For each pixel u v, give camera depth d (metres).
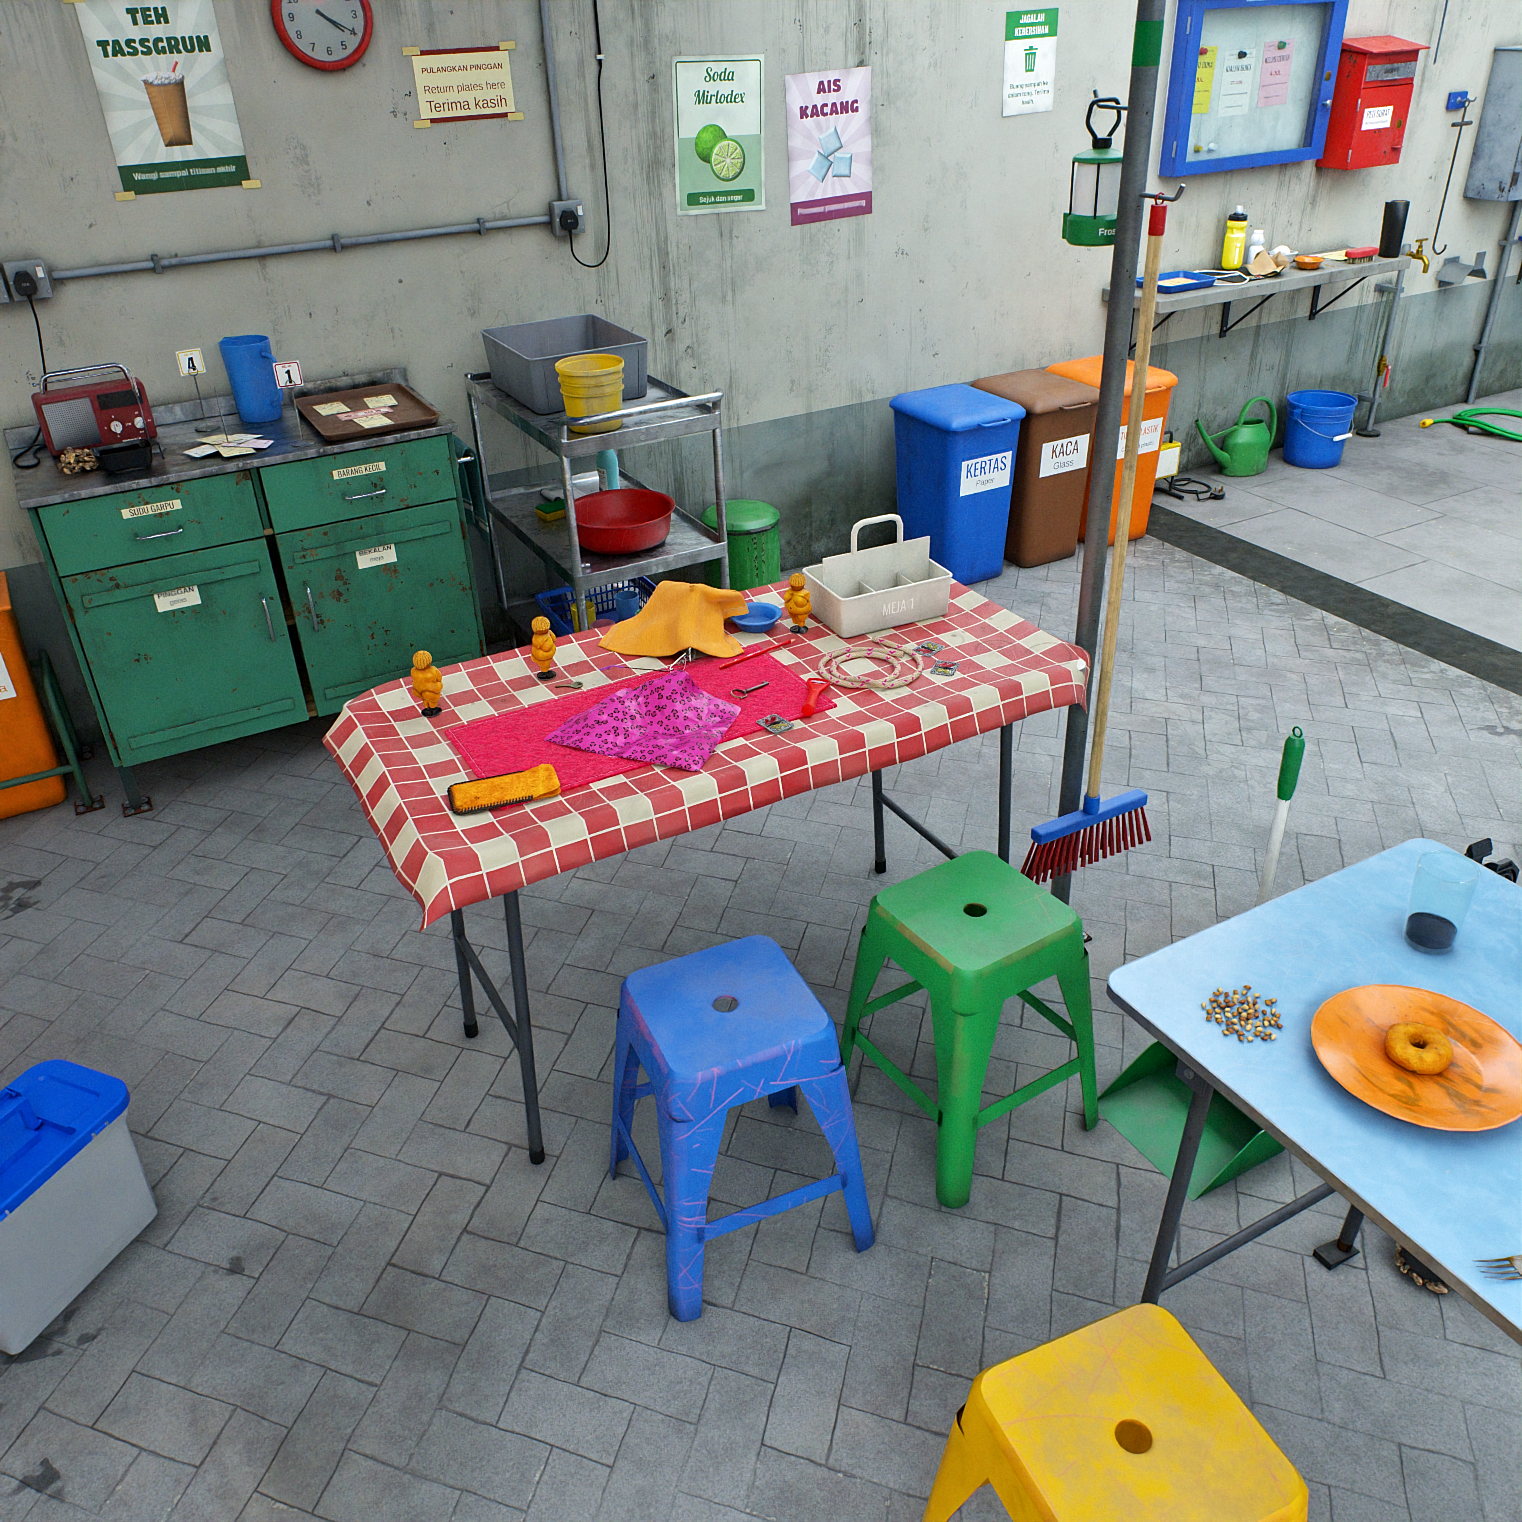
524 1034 2.191
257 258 3.391
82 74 3.046
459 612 3.582
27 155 3.063
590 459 4.090
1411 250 5.478
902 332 4.441
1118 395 2.223
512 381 3.517
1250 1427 1.400
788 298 4.178
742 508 4.087
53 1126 2.100
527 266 3.735
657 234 3.879
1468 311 5.829
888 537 4.798
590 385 3.182
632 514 3.663
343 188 3.417
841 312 4.294
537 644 2.303
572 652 2.432
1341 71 4.810
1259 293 4.754
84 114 3.081
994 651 2.385
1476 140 5.369
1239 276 4.832
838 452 4.529
